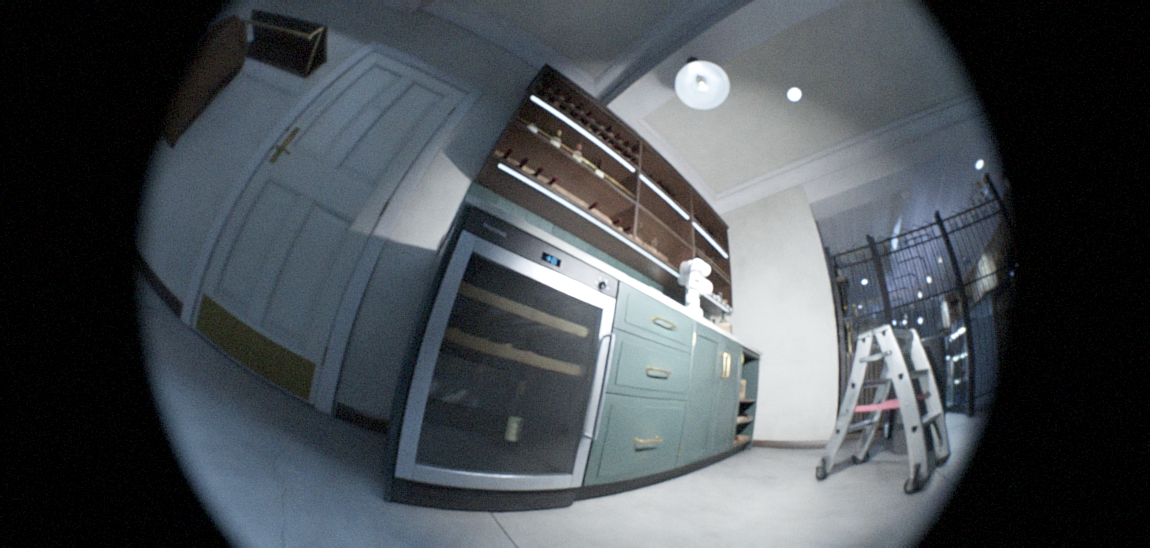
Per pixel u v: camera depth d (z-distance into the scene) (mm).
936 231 1400
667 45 1534
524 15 1604
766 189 2697
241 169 536
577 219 1553
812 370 1654
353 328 880
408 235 1125
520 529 489
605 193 1733
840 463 783
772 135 2131
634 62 1840
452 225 878
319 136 866
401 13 1209
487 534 425
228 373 344
